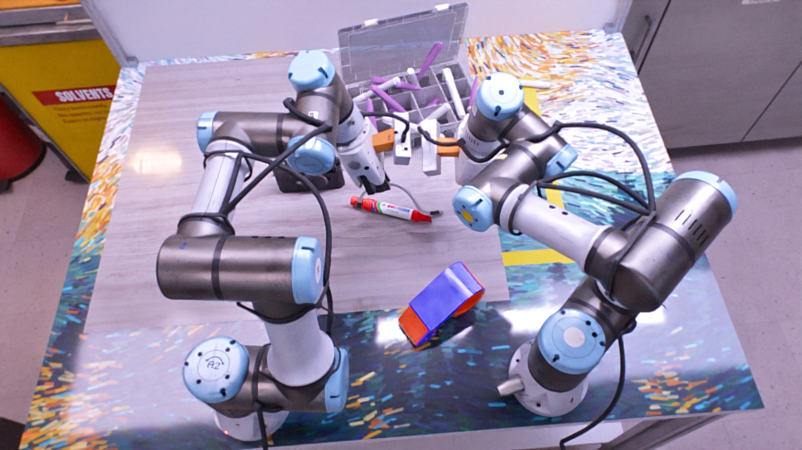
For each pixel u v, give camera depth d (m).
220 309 1.025
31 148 2.293
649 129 1.212
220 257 0.598
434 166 0.898
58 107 1.647
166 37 1.306
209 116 0.738
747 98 1.938
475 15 1.314
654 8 1.565
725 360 0.954
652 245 0.584
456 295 0.944
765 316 1.927
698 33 1.660
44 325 1.983
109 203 1.152
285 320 0.637
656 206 0.626
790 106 1.998
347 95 0.808
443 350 0.976
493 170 0.718
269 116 0.735
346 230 1.103
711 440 1.730
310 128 0.723
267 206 1.137
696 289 1.021
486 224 0.703
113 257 1.087
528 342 0.936
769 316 1.927
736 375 0.941
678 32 1.649
